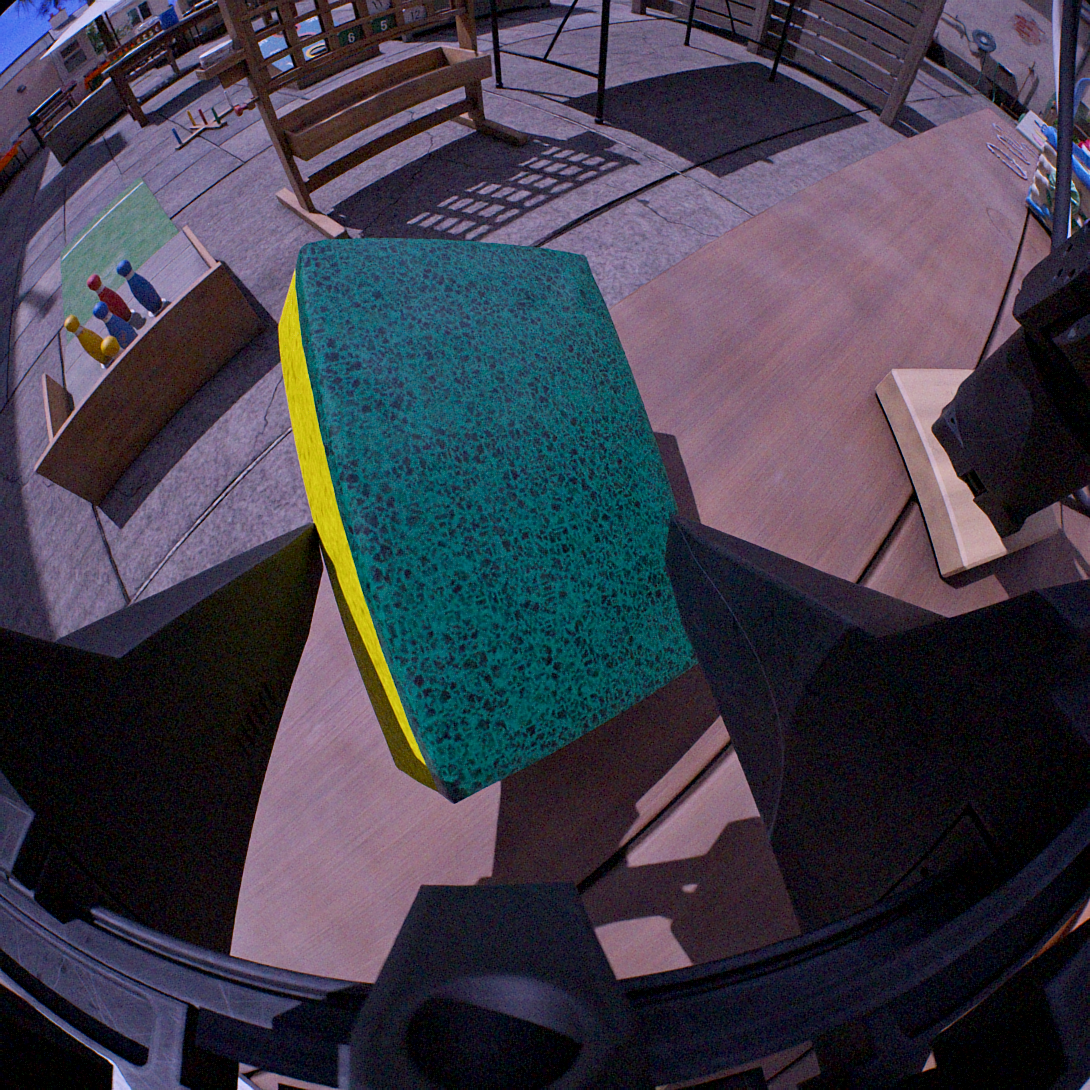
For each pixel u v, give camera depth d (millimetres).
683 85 1447
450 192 1201
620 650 96
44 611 892
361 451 75
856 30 1116
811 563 160
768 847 136
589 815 141
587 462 100
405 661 74
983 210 236
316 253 74
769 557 75
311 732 147
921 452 156
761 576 69
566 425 98
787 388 178
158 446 1003
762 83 1519
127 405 872
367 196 1214
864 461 170
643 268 1108
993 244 221
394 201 1199
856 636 51
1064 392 92
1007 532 138
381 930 129
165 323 818
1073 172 150
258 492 965
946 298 198
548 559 91
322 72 1544
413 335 83
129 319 1080
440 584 79
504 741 80
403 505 77
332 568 91
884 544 169
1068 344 68
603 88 1160
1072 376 85
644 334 183
